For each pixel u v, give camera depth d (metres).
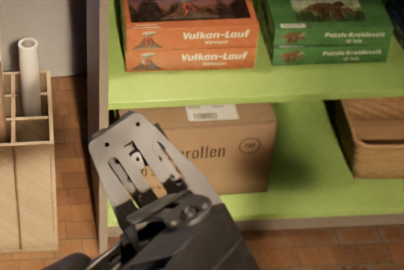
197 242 0.491
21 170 2.042
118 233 2.221
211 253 0.495
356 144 2.148
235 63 1.990
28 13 2.586
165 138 0.627
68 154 2.458
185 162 0.627
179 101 1.929
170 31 1.941
